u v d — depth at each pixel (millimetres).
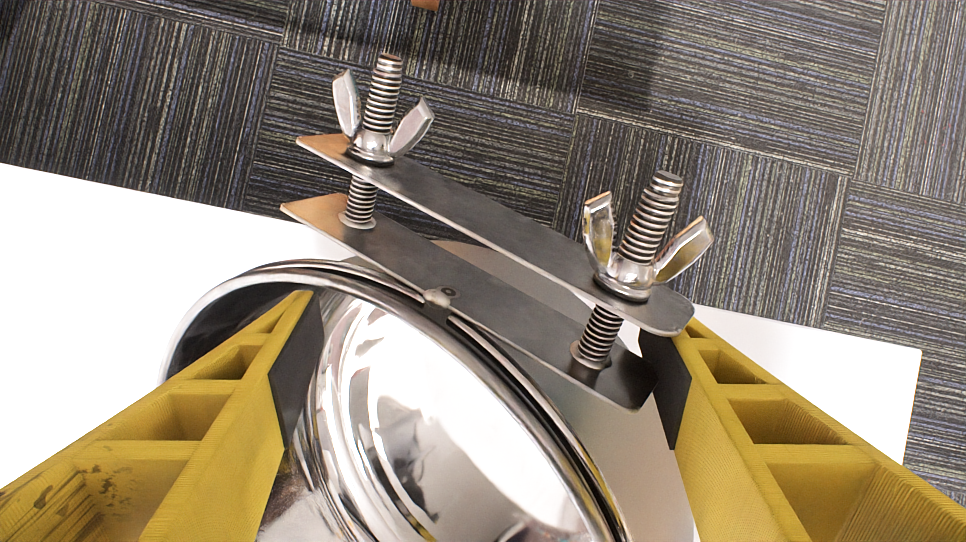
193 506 75
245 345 107
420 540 231
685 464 104
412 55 1197
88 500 84
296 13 1182
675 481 144
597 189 1220
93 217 364
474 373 111
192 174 1162
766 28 1252
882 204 1264
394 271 125
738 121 1245
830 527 90
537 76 1215
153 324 365
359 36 1190
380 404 225
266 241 371
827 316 1251
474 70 1206
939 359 1268
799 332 395
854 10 1267
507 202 1206
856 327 1256
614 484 121
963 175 1279
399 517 234
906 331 1263
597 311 113
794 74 1255
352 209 137
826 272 1253
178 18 1165
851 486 85
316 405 234
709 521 93
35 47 1145
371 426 230
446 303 119
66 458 80
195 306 153
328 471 237
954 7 1284
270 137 1174
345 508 237
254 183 1171
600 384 110
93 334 362
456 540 222
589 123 1221
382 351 217
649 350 124
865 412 397
